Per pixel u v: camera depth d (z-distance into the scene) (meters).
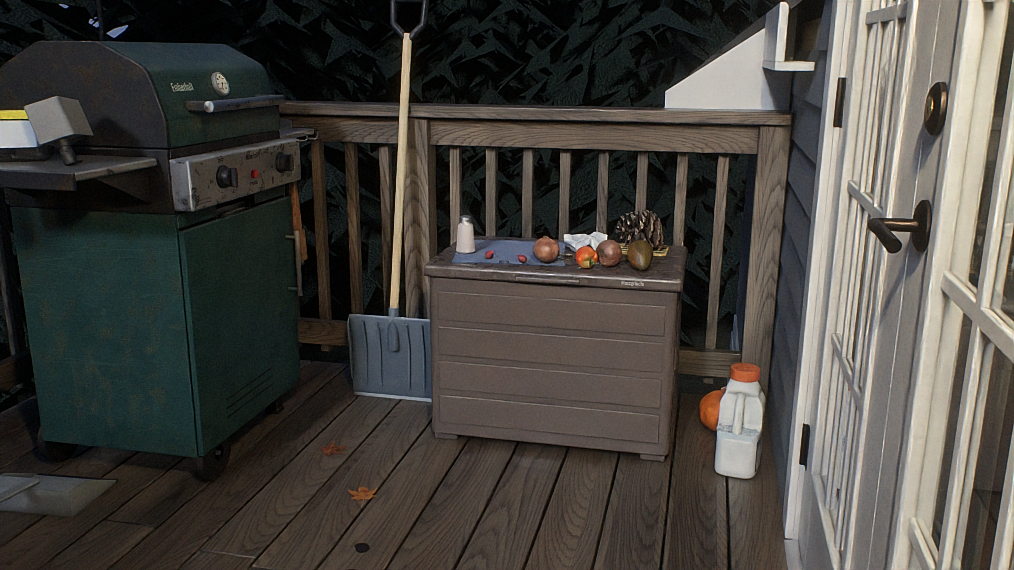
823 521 1.684
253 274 2.467
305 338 3.211
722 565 1.996
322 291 3.190
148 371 2.246
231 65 2.411
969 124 0.957
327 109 2.923
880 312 1.305
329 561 2.002
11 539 2.096
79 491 2.210
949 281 0.970
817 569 1.757
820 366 1.841
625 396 2.459
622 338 2.423
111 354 2.259
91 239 2.185
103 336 2.250
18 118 1.972
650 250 2.418
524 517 2.196
